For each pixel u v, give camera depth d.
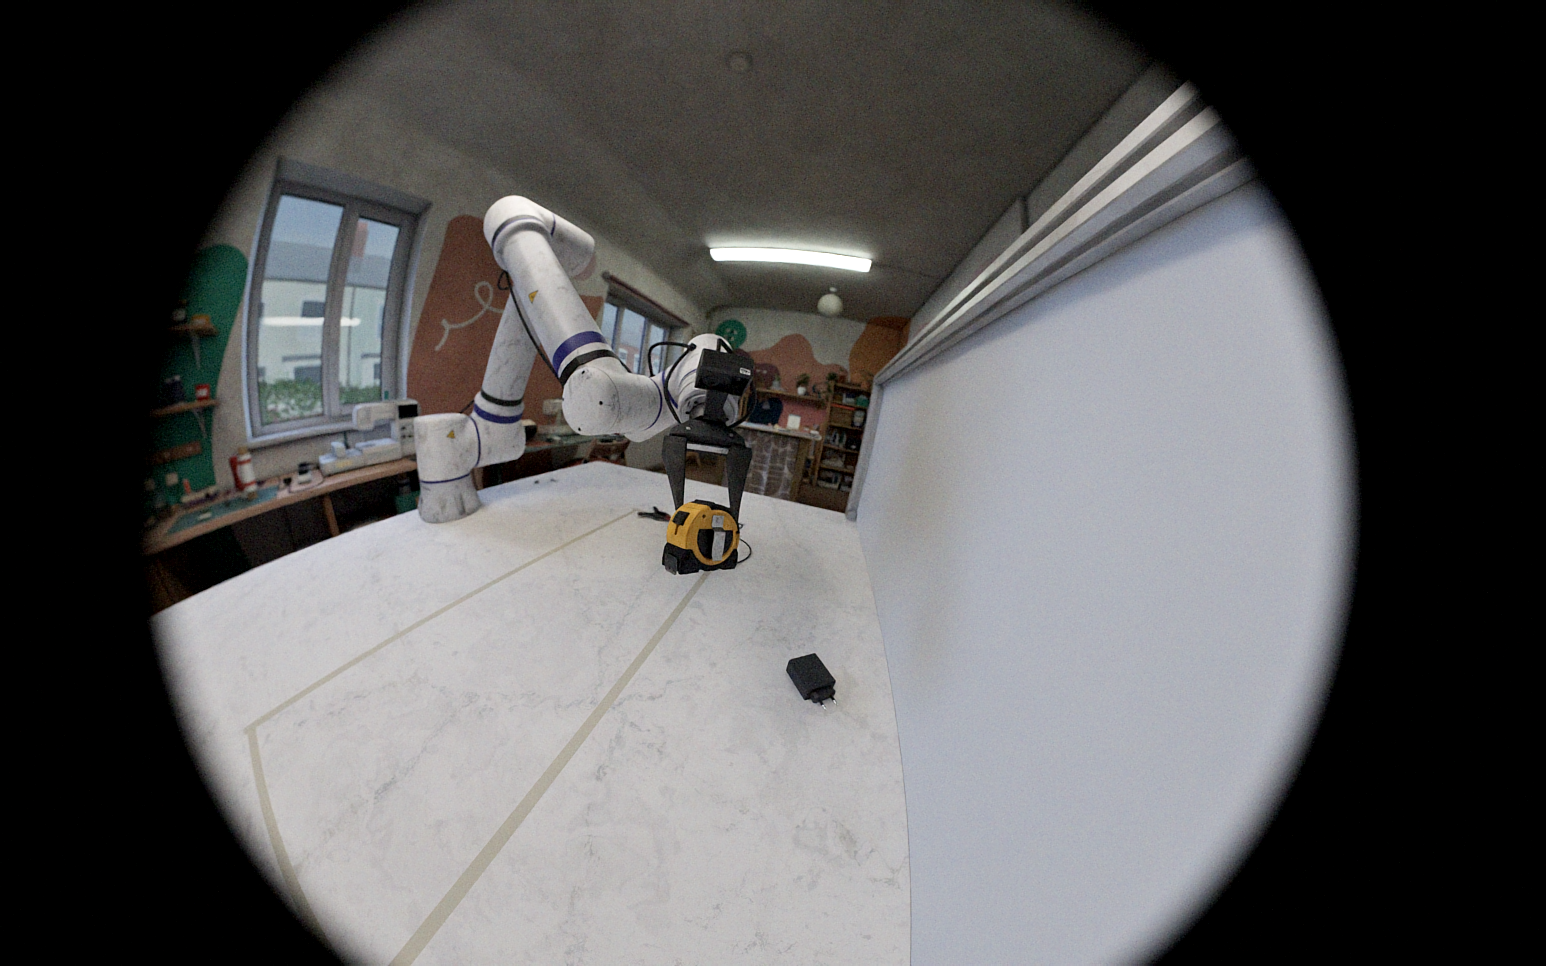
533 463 2.181
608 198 1.584
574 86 0.520
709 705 0.325
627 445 2.261
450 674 0.241
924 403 0.524
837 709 0.338
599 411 0.356
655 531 0.778
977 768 0.146
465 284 1.104
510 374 0.611
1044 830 0.063
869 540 0.809
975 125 0.552
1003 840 0.083
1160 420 0.068
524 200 0.334
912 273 2.409
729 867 0.148
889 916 0.097
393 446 0.813
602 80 0.530
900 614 0.439
